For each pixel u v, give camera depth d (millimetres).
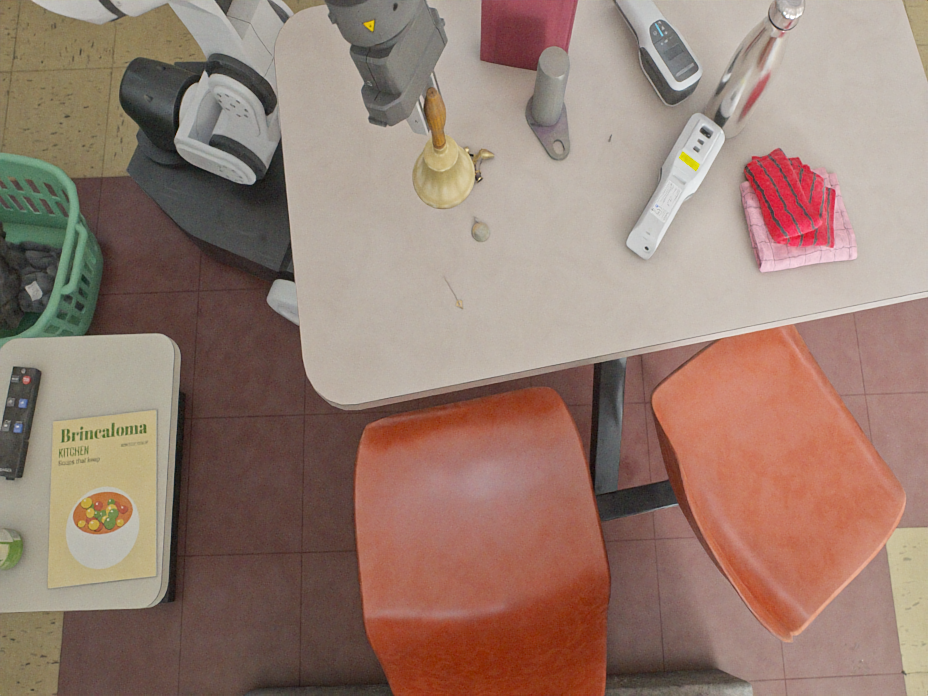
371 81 686
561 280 1087
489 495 1316
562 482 1308
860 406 1805
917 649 1684
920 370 1825
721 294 1084
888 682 1668
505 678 1102
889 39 1179
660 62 1104
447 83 1155
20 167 1672
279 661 1669
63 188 1682
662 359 1827
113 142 1943
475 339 1067
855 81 1162
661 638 1686
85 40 2009
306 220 1105
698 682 1513
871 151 1136
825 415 1333
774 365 1351
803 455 1329
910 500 1756
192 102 1584
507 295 1081
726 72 1034
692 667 1673
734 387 1353
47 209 1902
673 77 1097
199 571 1710
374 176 1121
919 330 1848
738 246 1101
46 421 1324
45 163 1651
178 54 2001
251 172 1605
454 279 1086
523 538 1305
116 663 1665
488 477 1317
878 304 1107
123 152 1937
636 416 1796
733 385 1353
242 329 1836
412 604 1265
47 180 1692
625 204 1114
